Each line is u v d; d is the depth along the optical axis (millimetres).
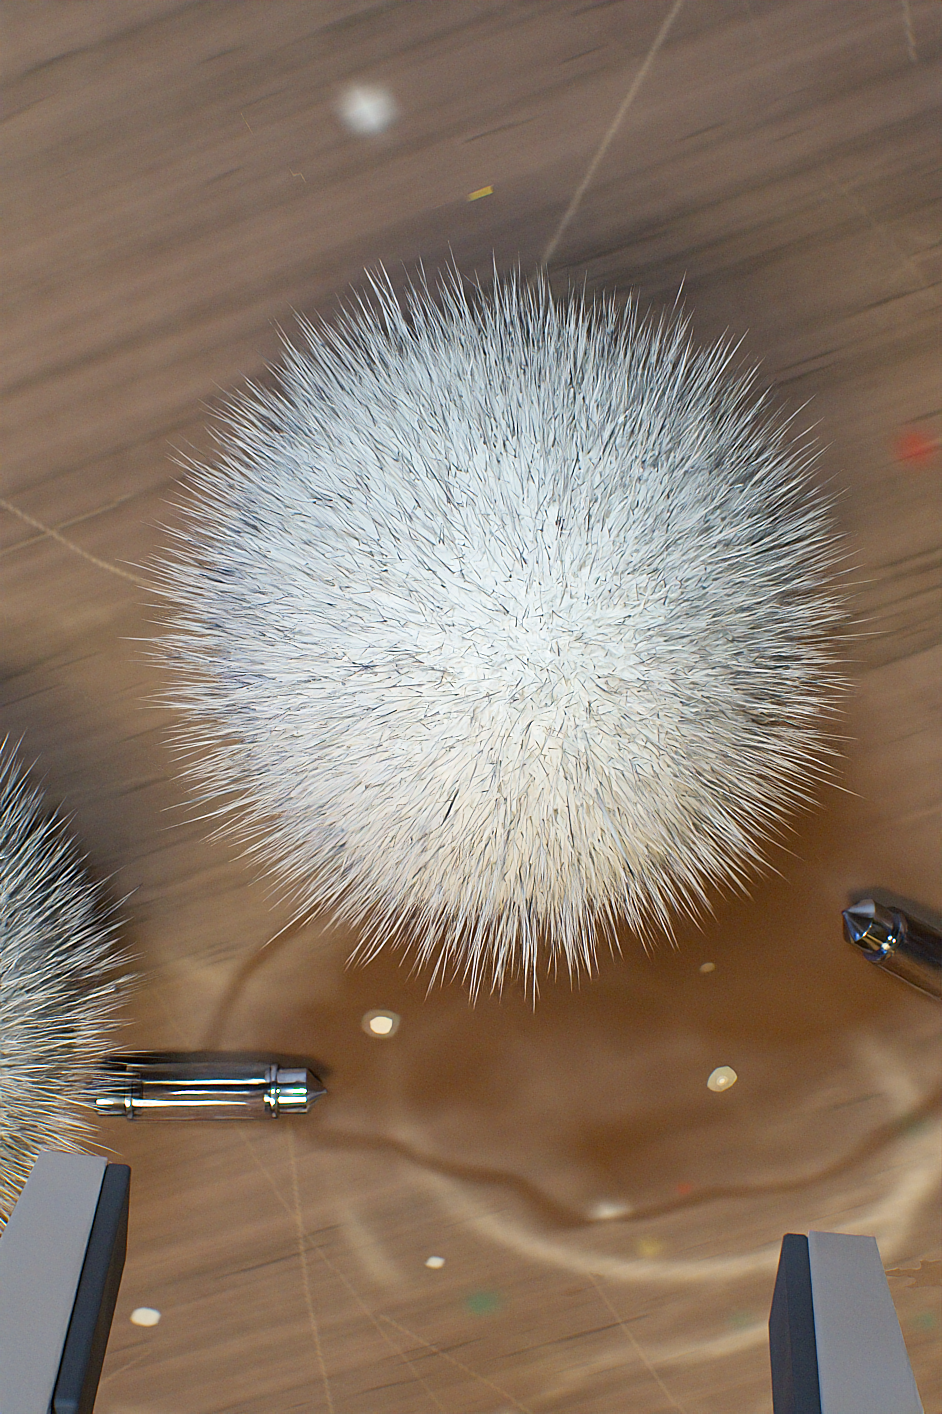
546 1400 528
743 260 398
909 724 443
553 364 374
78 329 403
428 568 359
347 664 364
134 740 443
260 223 394
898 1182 498
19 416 411
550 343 383
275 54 380
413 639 361
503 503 360
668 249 397
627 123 386
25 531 422
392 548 361
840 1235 276
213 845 455
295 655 369
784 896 461
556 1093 484
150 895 460
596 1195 499
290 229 395
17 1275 260
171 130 386
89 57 380
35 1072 417
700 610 363
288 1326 516
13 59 380
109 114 385
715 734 372
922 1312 516
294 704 366
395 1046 478
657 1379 525
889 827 453
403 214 394
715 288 401
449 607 358
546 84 383
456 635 358
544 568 360
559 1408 529
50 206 392
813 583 389
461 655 359
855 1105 487
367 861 375
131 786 448
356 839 376
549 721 361
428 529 361
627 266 399
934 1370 525
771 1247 506
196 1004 473
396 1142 490
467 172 390
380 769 367
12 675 436
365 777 369
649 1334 518
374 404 372
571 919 385
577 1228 503
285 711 372
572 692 359
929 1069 483
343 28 378
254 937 465
